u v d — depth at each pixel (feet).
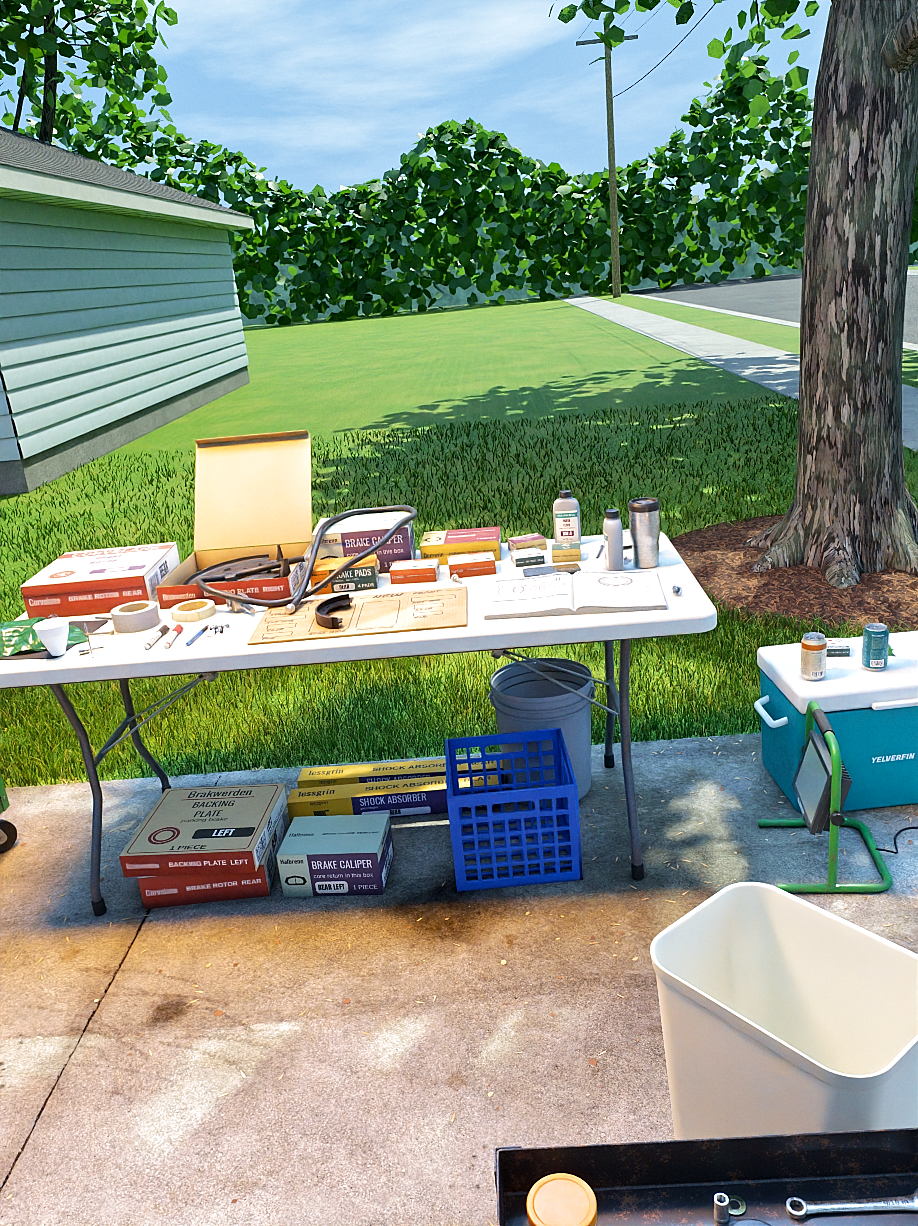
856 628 13.089
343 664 13.510
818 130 13.653
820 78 13.493
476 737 9.066
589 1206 3.712
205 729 11.738
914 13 12.117
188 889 8.519
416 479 24.413
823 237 13.892
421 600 8.133
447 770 8.513
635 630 7.305
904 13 12.699
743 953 5.571
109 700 12.662
